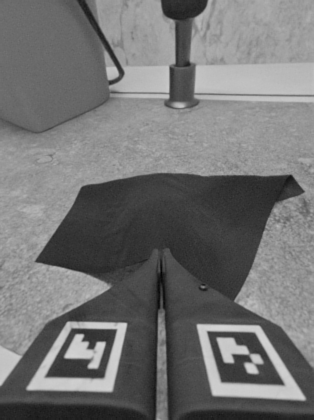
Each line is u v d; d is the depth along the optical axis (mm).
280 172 264
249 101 450
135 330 56
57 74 386
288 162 278
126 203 215
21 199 263
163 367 131
